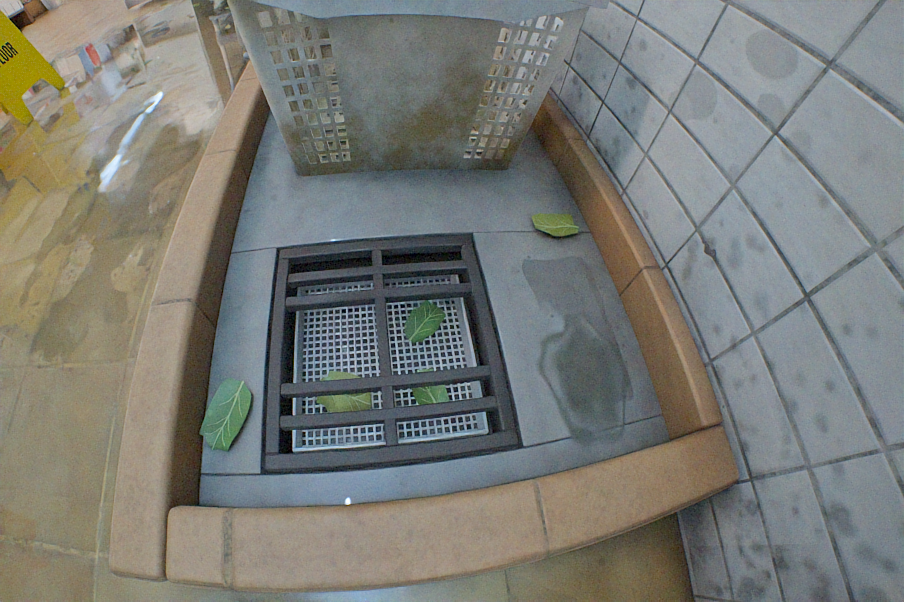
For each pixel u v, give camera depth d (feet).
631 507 0.613
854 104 0.316
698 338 0.802
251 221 1.157
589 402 0.874
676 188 0.822
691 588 0.748
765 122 0.498
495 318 0.998
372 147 1.179
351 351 1.095
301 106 0.985
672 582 0.765
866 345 0.353
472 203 1.215
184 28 2.979
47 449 0.887
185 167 1.584
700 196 0.737
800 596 0.426
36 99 2.459
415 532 0.603
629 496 0.624
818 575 0.399
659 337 0.872
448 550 0.587
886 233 0.307
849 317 0.383
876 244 0.325
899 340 0.299
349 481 0.780
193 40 2.688
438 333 1.138
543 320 0.995
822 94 0.365
